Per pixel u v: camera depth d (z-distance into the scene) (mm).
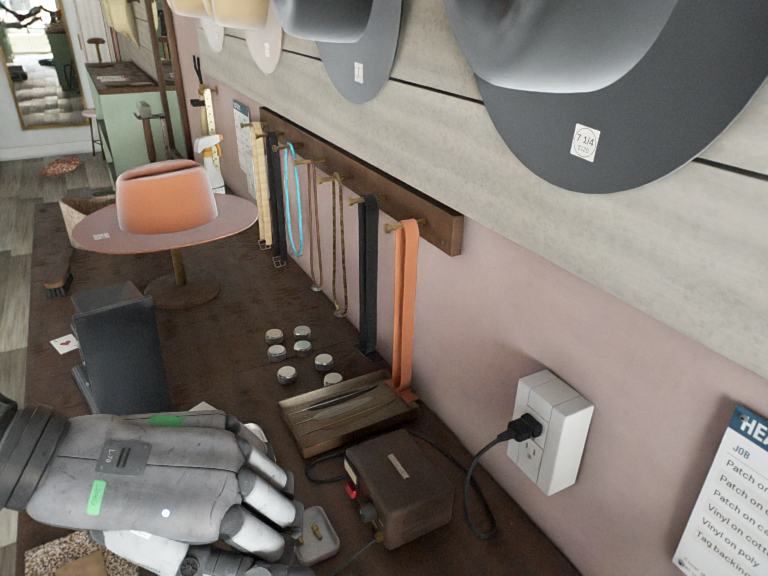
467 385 823
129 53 3788
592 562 657
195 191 1146
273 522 539
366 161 951
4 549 1706
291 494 578
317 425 895
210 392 971
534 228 590
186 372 1021
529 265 642
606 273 517
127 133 2885
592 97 483
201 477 490
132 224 1123
